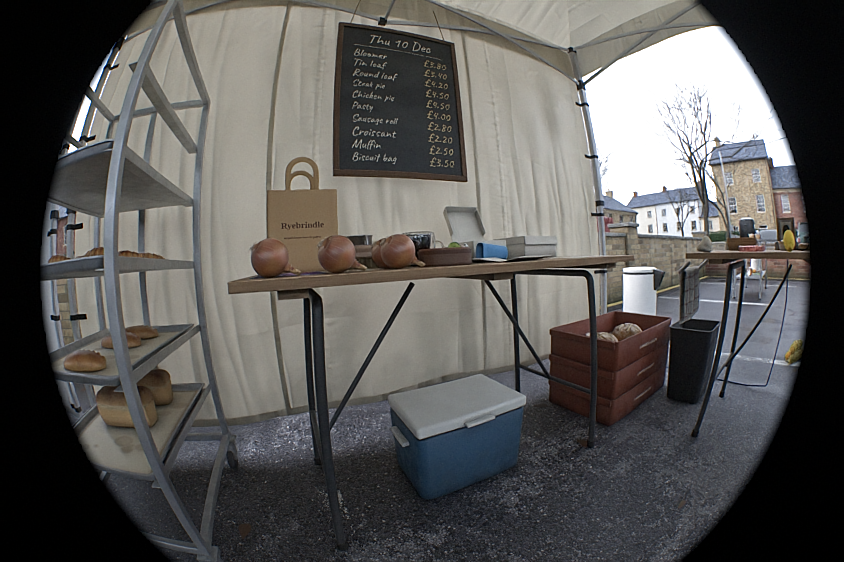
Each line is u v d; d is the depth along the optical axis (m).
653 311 2.180
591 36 1.643
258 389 1.099
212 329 1.025
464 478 0.885
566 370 1.359
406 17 1.320
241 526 0.624
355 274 0.575
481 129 1.507
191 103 0.856
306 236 0.860
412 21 1.316
